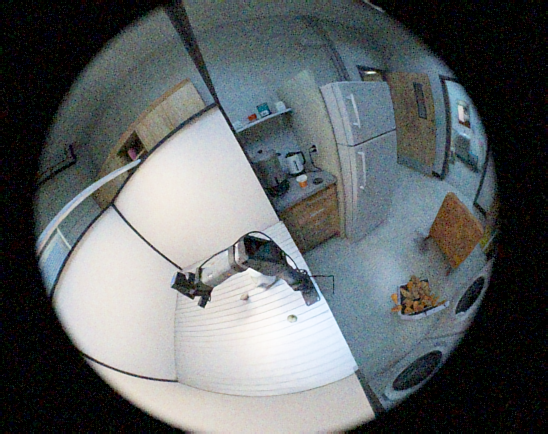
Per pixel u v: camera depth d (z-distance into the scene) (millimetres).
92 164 655
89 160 590
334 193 1186
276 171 1050
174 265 1019
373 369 316
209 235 953
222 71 792
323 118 752
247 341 466
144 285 612
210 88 297
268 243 381
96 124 446
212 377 299
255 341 457
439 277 468
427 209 1026
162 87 681
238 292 716
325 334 380
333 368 238
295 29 507
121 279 452
